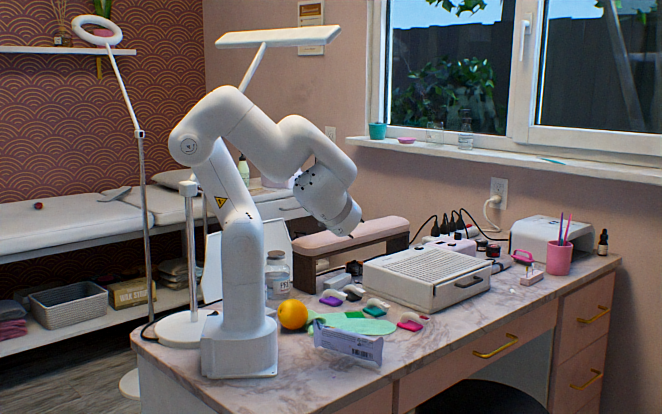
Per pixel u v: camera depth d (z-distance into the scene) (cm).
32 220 251.9
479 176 225.7
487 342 139.6
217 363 110.8
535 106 210.1
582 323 176.1
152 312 252.0
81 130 308.8
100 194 309.0
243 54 321.9
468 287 150.5
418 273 147.3
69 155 306.8
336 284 155.8
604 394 202.7
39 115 293.8
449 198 237.3
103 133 316.9
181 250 361.2
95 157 316.1
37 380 260.8
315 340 123.4
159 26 328.0
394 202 258.8
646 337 189.7
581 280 167.8
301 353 121.4
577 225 183.3
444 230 197.2
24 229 238.0
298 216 260.8
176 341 122.9
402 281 145.3
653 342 188.3
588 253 187.6
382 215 265.1
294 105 297.5
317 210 109.4
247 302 110.9
